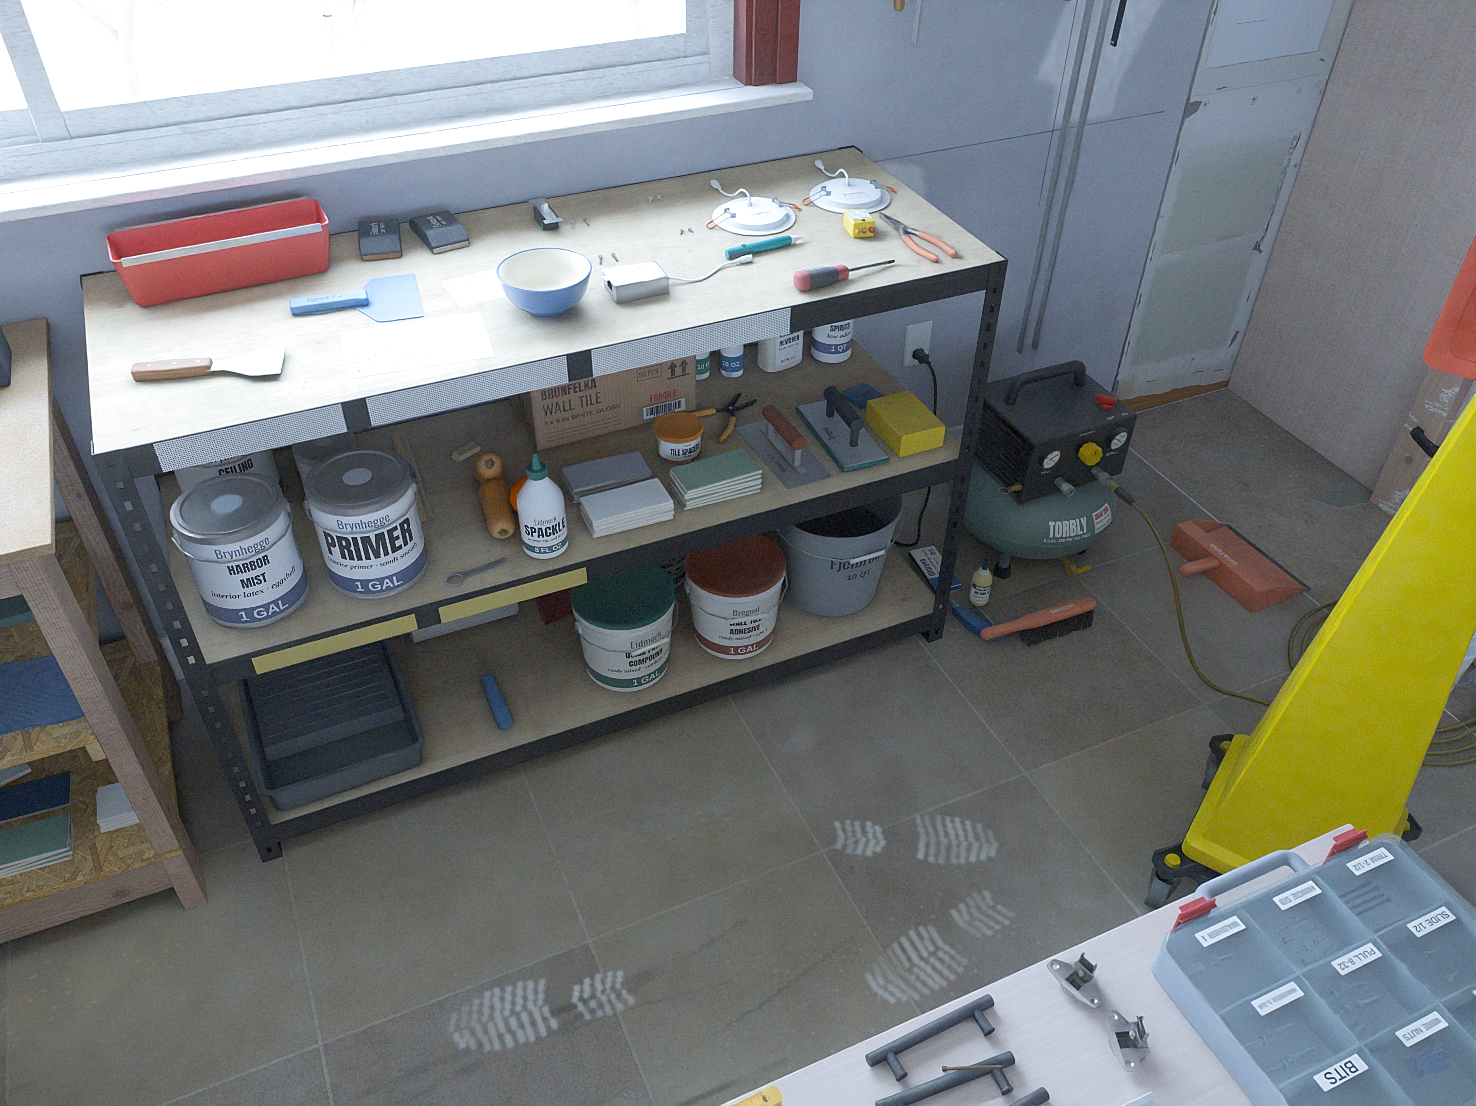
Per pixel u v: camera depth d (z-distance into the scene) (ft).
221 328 6.006
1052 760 7.792
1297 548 9.496
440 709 7.672
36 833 6.458
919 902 6.959
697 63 7.360
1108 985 3.728
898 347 9.244
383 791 7.179
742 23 7.183
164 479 7.272
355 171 6.703
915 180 8.354
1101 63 8.419
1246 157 9.587
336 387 5.601
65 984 6.492
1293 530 9.671
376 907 6.885
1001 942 6.766
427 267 6.542
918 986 6.551
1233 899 3.973
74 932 6.735
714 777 7.647
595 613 7.456
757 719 8.031
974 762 7.770
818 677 8.338
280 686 7.619
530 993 6.488
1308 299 10.165
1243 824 6.529
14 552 4.958
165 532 7.561
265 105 6.492
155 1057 6.187
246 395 5.538
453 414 7.857
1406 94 8.859
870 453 7.500
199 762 7.684
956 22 7.737
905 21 7.579
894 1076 3.497
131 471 5.279
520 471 7.384
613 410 7.623
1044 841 7.301
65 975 6.533
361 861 7.123
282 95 6.497
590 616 7.416
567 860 7.149
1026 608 8.912
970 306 9.302
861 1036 6.326
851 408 7.502
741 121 7.519
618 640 7.438
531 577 6.644
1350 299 9.778
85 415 6.894
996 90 8.187
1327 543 9.549
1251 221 10.069
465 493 7.205
